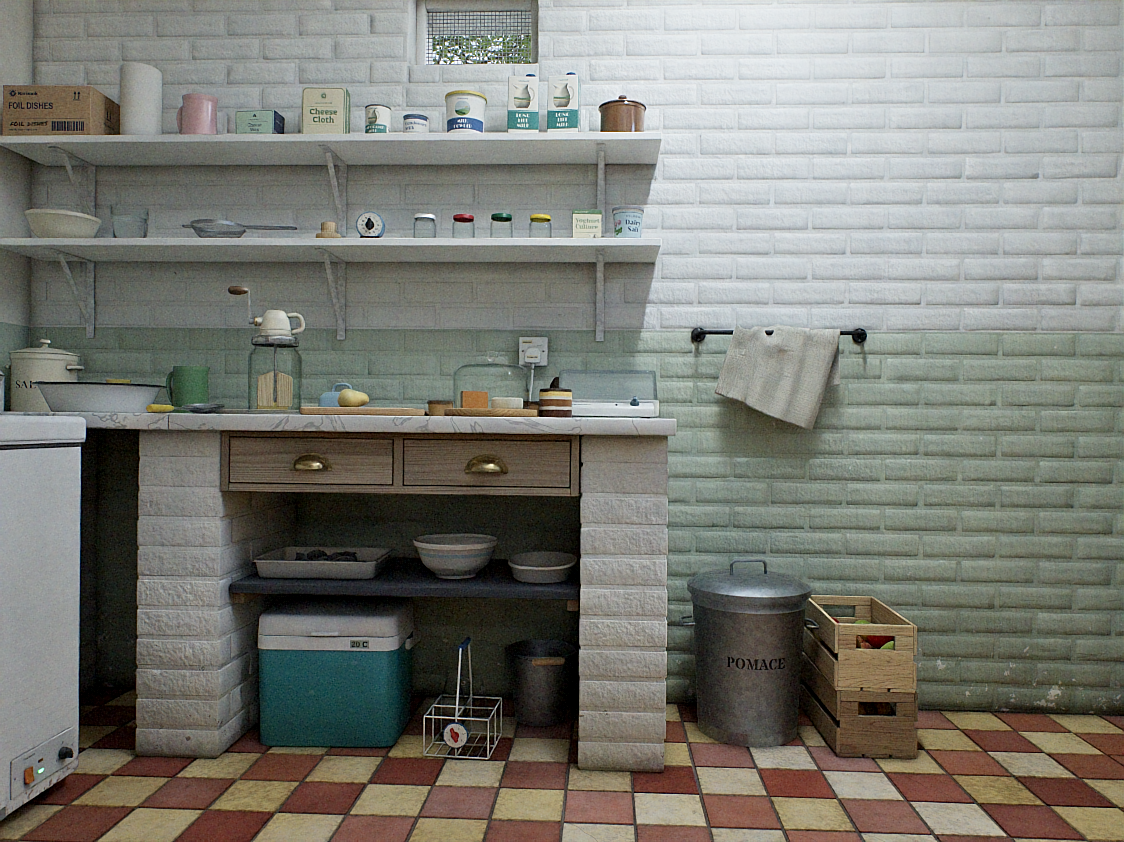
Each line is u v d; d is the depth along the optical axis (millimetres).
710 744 2205
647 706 2021
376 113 2422
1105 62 2466
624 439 2022
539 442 2023
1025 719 2421
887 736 2123
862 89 2500
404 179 2569
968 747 2205
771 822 1776
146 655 2081
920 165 2493
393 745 2183
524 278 2553
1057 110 2473
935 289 2492
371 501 2577
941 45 2489
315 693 2152
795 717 2247
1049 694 2479
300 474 2051
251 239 2346
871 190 2501
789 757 2125
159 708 2080
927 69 2491
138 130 2442
